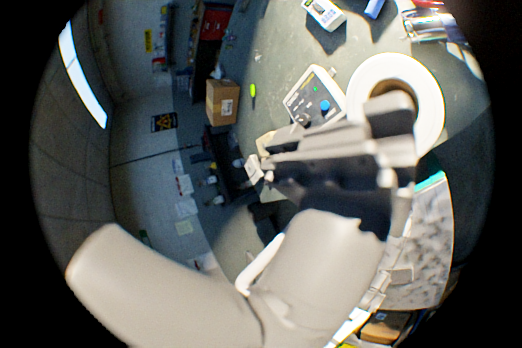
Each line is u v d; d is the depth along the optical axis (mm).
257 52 495
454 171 283
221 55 839
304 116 317
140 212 1632
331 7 174
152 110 2350
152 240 1543
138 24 938
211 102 701
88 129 992
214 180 2091
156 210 1781
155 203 1817
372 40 163
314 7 209
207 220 2086
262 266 70
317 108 294
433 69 80
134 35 1063
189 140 2489
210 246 1918
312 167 54
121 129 1904
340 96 248
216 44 2149
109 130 1715
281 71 420
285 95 438
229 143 2676
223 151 2695
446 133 92
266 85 508
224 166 2587
